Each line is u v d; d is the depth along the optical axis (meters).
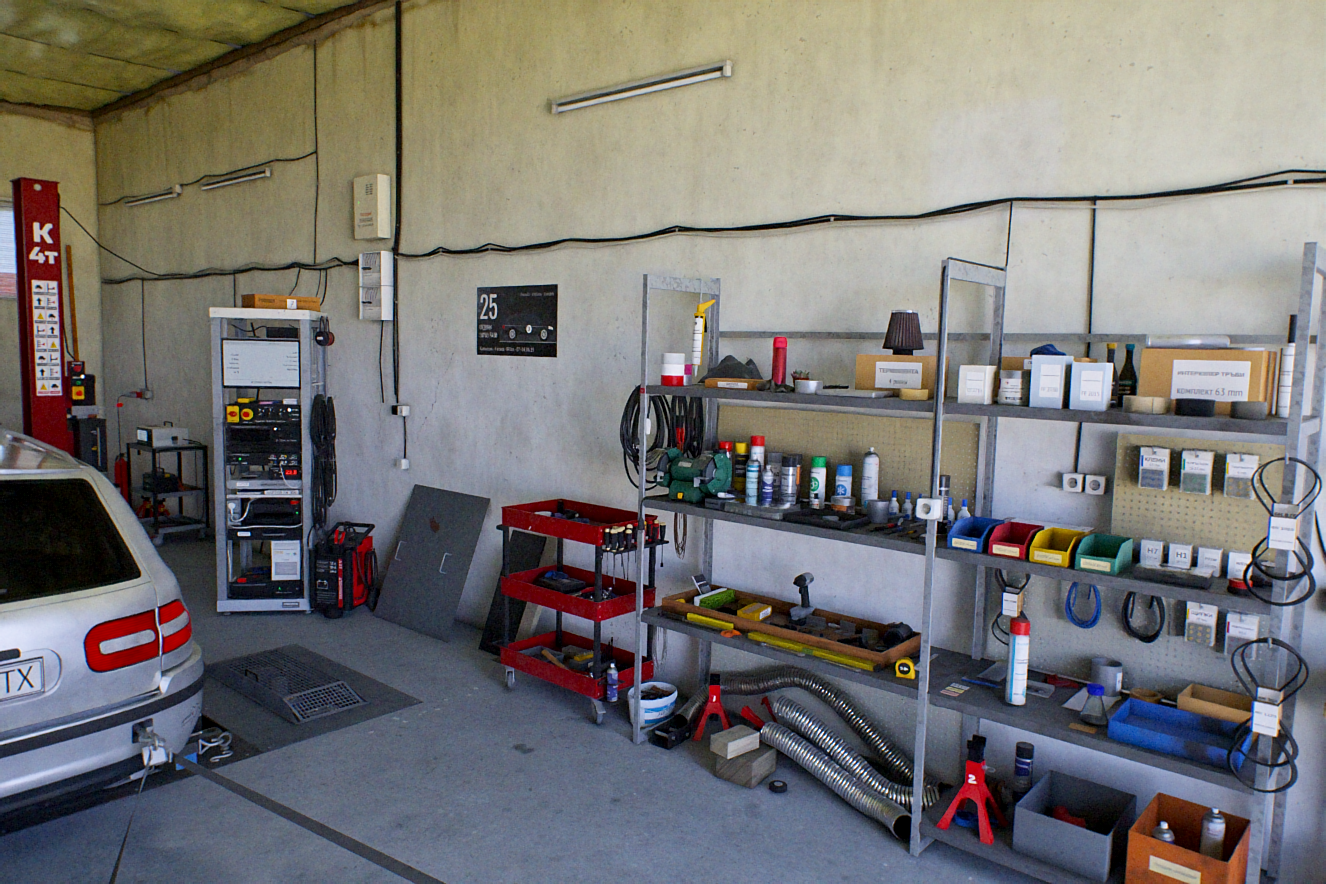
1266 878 3.044
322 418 6.035
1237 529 3.085
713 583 4.676
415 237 6.173
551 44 5.211
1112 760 3.467
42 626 3.054
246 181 7.688
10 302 9.408
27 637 3.019
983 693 3.307
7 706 2.987
